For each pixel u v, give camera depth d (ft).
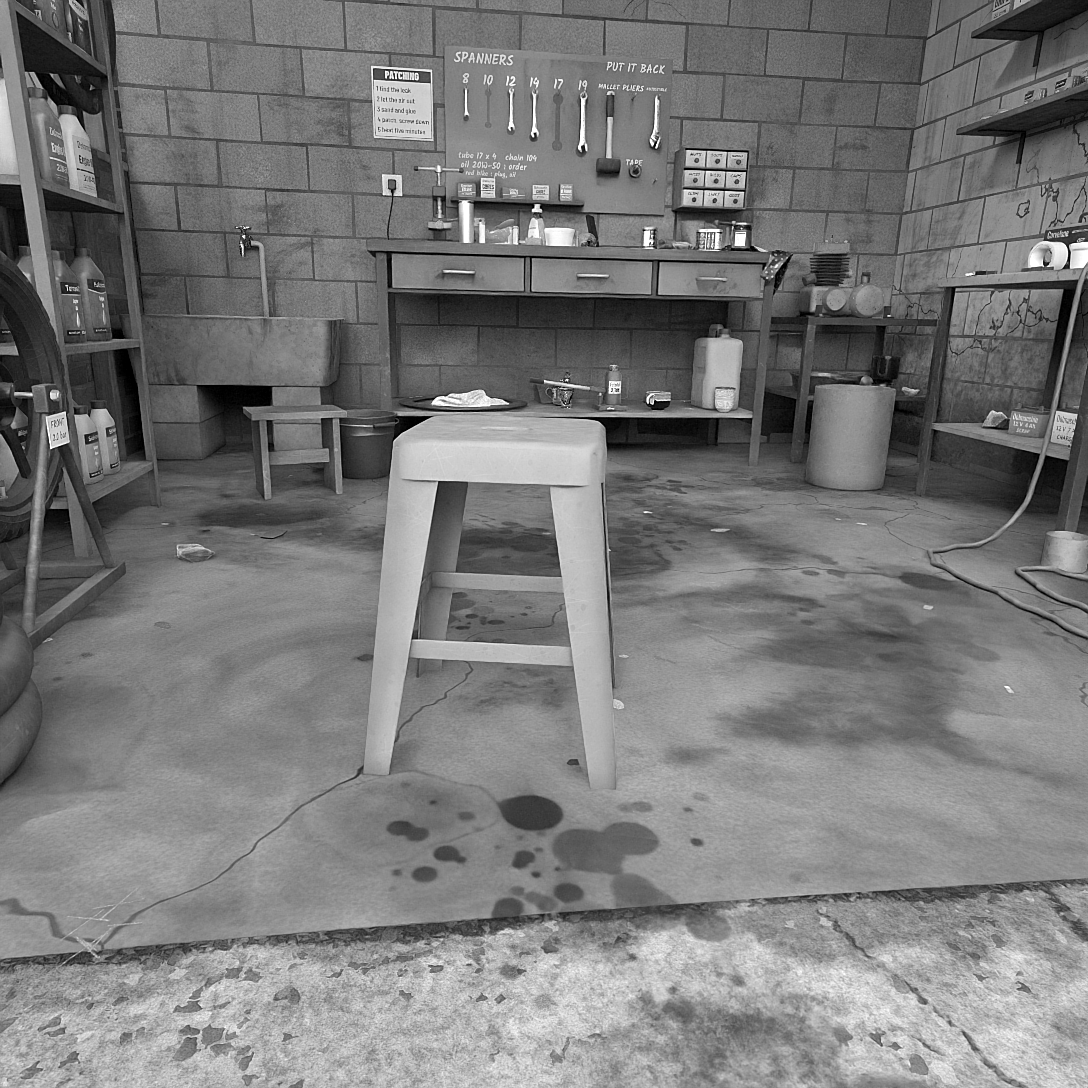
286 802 3.444
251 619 5.442
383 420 9.832
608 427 13.110
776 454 12.477
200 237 11.646
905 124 12.478
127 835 3.219
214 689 4.442
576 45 11.620
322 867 3.051
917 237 12.447
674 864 3.107
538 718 4.193
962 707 4.428
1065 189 9.566
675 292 10.676
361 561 6.740
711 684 4.626
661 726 4.141
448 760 3.785
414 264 10.178
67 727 4.023
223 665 4.739
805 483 10.327
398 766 3.728
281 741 3.924
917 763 3.858
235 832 3.245
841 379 11.488
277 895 2.904
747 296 10.810
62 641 5.035
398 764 3.744
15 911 2.819
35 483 5.067
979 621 5.701
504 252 10.223
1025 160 10.202
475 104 11.593
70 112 7.046
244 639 5.114
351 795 3.501
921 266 12.349
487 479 3.368
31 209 6.003
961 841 3.294
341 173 11.662
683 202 11.882
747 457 12.157
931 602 6.061
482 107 11.615
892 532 8.031
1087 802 3.589
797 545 7.499
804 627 5.512
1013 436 8.536
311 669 4.708
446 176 11.786
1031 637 5.435
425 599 4.482
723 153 11.776
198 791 3.512
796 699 4.469
